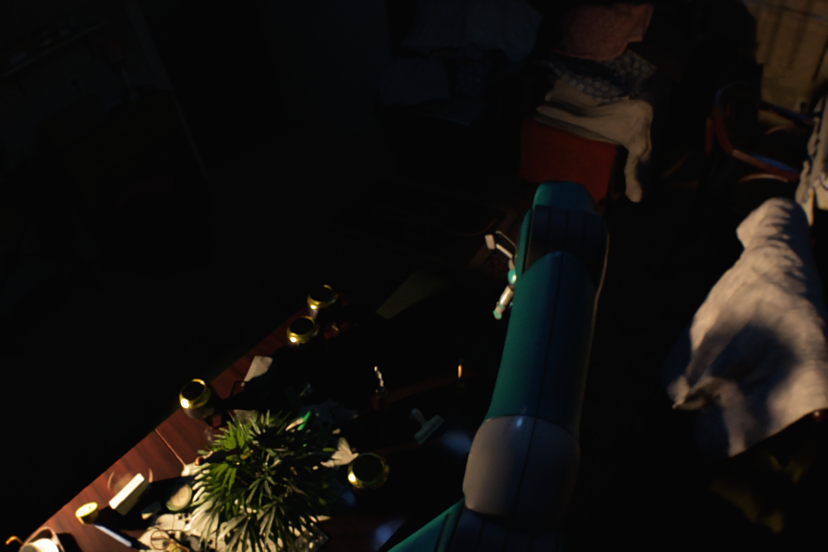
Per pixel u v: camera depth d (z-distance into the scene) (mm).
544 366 376
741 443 723
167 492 1035
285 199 2821
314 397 1132
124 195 2281
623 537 1263
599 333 1734
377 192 2637
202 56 4675
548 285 397
